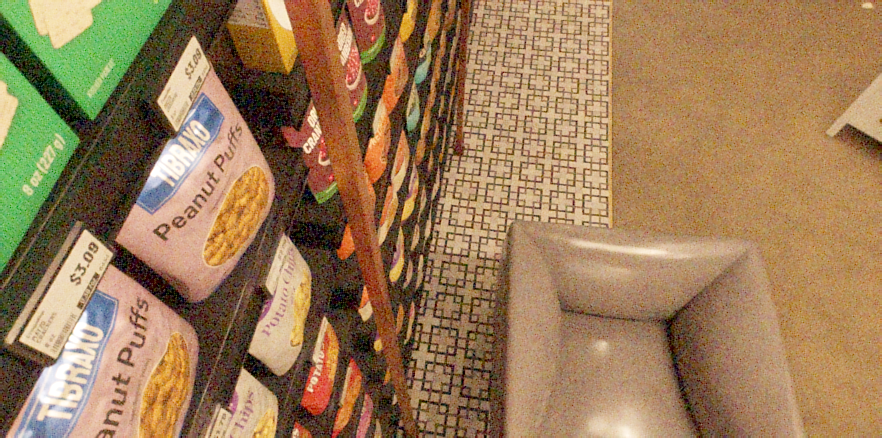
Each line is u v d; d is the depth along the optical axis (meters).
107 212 0.322
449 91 2.348
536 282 1.551
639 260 1.582
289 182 0.591
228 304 0.520
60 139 0.297
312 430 0.911
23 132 0.274
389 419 1.692
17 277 0.269
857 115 2.537
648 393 1.592
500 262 1.770
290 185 0.589
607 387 1.595
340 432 1.138
